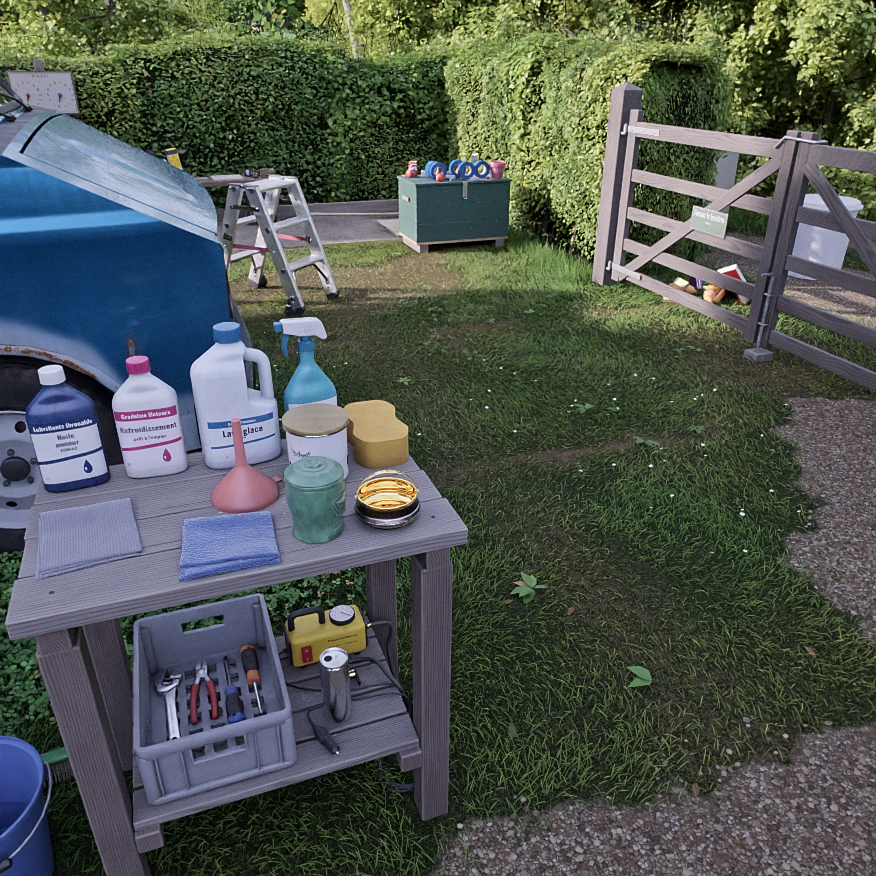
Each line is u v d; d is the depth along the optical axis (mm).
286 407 1437
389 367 3883
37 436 1277
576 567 2361
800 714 1835
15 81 6155
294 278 4622
